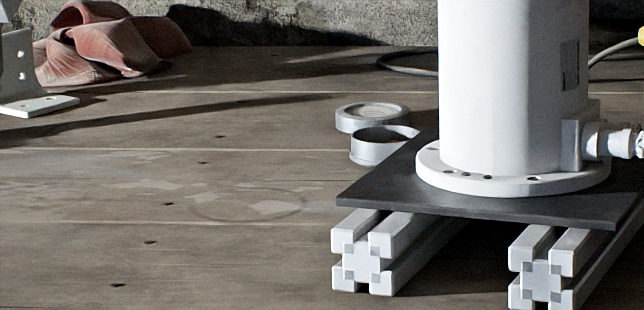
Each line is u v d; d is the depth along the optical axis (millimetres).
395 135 1430
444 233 1203
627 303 1101
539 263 1079
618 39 1796
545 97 1152
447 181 1169
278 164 1405
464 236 1229
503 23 1138
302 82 1655
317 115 1543
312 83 1651
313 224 1265
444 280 1148
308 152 1435
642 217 1236
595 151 1162
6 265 1198
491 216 1129
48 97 1606
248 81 1665
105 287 1152
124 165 1414
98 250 1222
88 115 1563
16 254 1218
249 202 1315
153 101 1604
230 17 1818
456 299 1115
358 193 1170
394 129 1429
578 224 1109
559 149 1166
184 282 1157
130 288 1149
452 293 1125
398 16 1791
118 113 1567
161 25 1766
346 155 1424
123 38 1682
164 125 1525
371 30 1799
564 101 1160
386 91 1616
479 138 1164
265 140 1472
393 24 1794
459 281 1146
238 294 1134
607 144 1161
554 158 1166
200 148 1456
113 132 1508
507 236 1227
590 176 1167
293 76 1678
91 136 1498
